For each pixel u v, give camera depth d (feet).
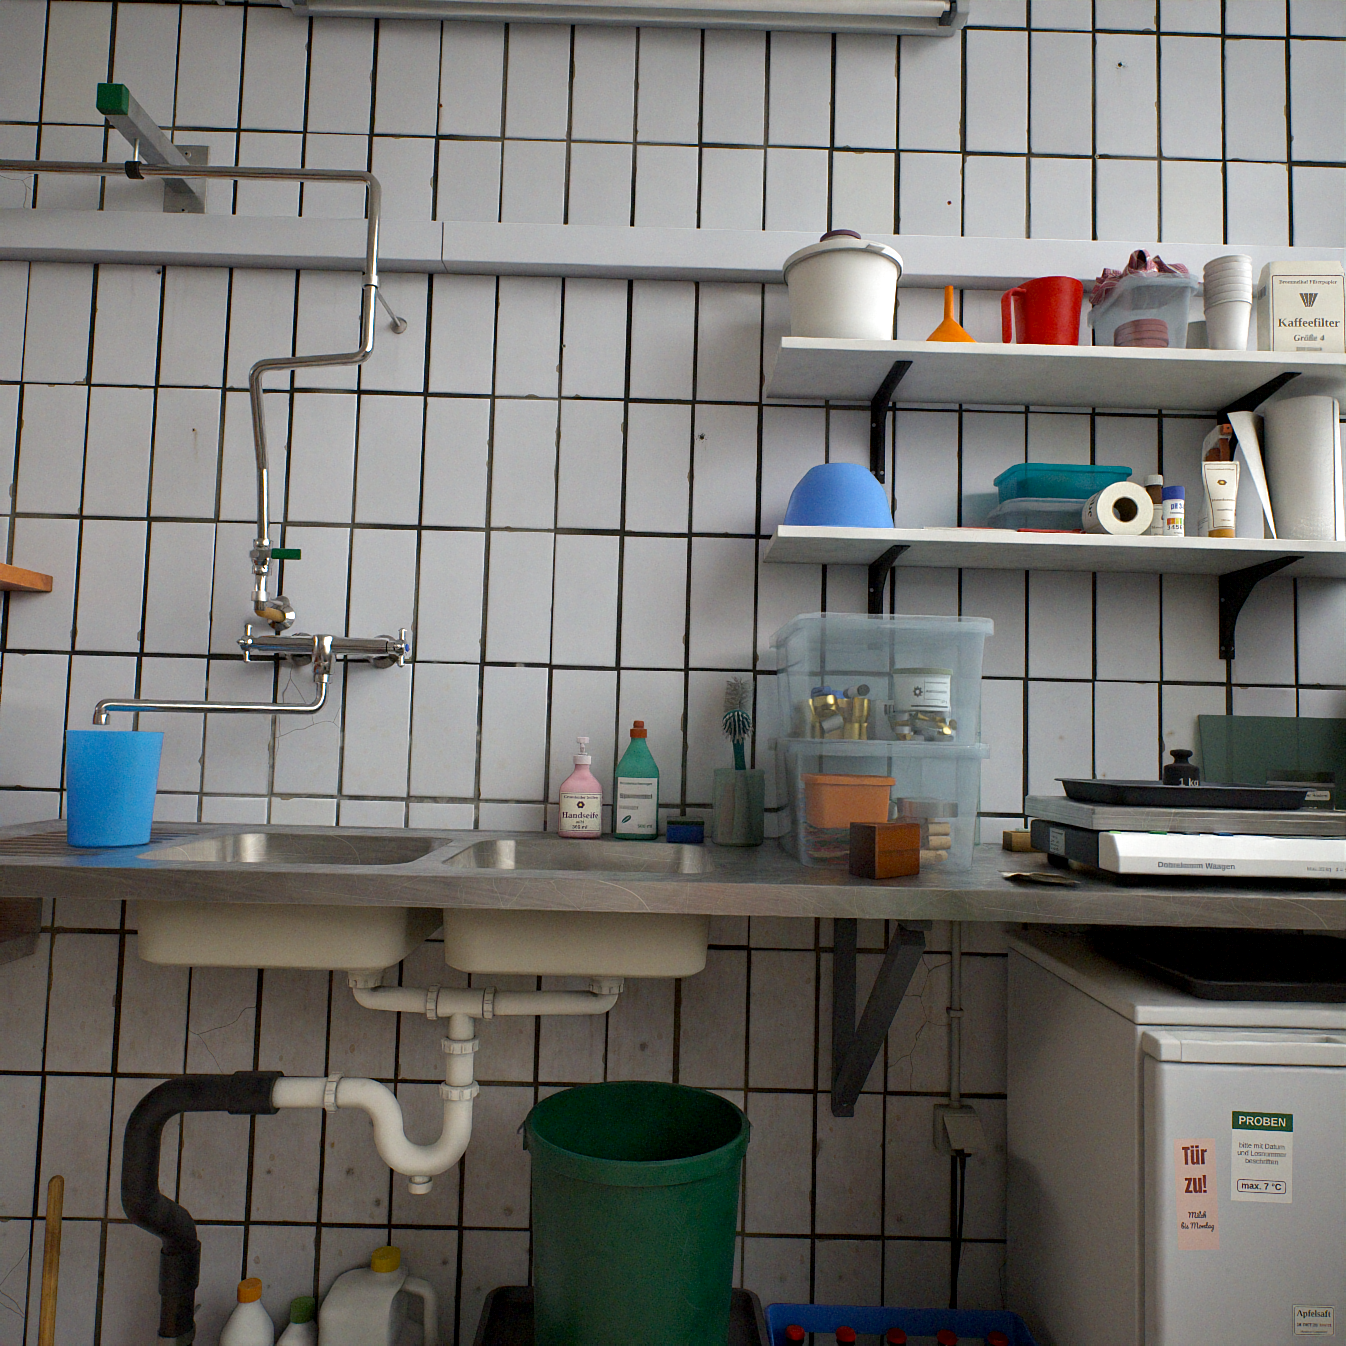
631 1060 5.967
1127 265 5.633
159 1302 5.852
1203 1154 4.037
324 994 5.977
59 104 6.320
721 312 6.271
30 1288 5.852
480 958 4.421
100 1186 5.893
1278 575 6.121
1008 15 6.415
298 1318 5.555
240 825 5.978
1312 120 6.388
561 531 6.179
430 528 6.172
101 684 6.085
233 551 6.146
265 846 5.601
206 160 6.284
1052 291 5.691
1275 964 5.121
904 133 6.359
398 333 6.236
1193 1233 4.017
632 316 6.265
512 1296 5.157
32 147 6.300
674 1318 4.306
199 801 6.051
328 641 5.729
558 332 6.254
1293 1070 4.068
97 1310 5.853
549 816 6.056
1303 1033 4.268
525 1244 5.894
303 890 4.076
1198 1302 4.002
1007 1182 5.756
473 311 6.257
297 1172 5.908
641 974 4.437
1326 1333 3.995
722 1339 4.525
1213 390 5.887
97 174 5.680
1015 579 6.176
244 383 6.213
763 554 6.116
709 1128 5.082
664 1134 5.208
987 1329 5.205
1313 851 4.407
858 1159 5.942
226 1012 5.964
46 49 6.350
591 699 6.106
